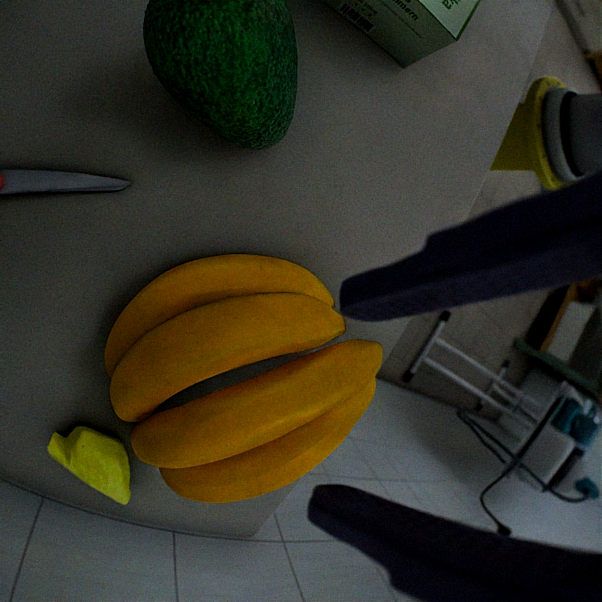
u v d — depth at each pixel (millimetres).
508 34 188
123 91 130
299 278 178
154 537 237
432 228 232
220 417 128
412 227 225
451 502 615
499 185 1366
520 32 191
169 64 87
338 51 160
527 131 276
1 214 124
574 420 579
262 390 137
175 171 159
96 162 140
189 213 171
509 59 199
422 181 214
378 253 223
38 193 131
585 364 1713
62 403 177
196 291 154
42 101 112
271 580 256
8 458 170
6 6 72
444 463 844
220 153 164
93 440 174
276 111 122
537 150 278
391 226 219
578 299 1740
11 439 167
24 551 134
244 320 137
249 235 188
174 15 71
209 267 158
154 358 127
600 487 1228
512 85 210
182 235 174
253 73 97
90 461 168
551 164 289
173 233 171
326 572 298
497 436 1690
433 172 215
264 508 284
